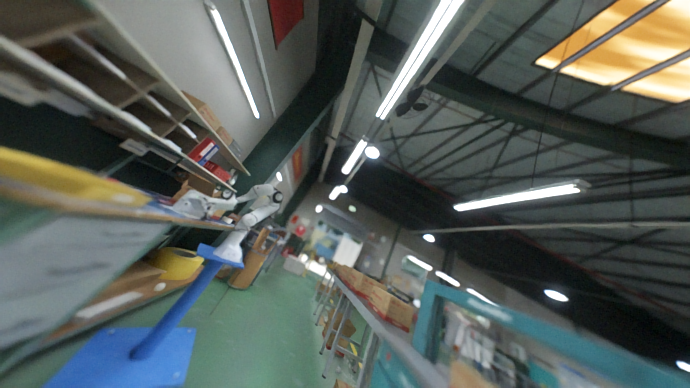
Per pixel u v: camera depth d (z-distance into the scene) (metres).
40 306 0.891
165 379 1.154
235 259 1.449
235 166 2.654
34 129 1.185
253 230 3.116
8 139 1.154
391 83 1.648
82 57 1.066
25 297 0.830
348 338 2.177
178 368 1.227
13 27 0.857
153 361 1.217
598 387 7.440
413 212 10.714
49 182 0.751
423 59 1.401
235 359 1.459
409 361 0.919
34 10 0.889
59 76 0.924
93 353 1.175
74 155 1.334
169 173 1.826
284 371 1.580
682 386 0.593
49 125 1.209
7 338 0.888
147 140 1.524
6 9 0.869
